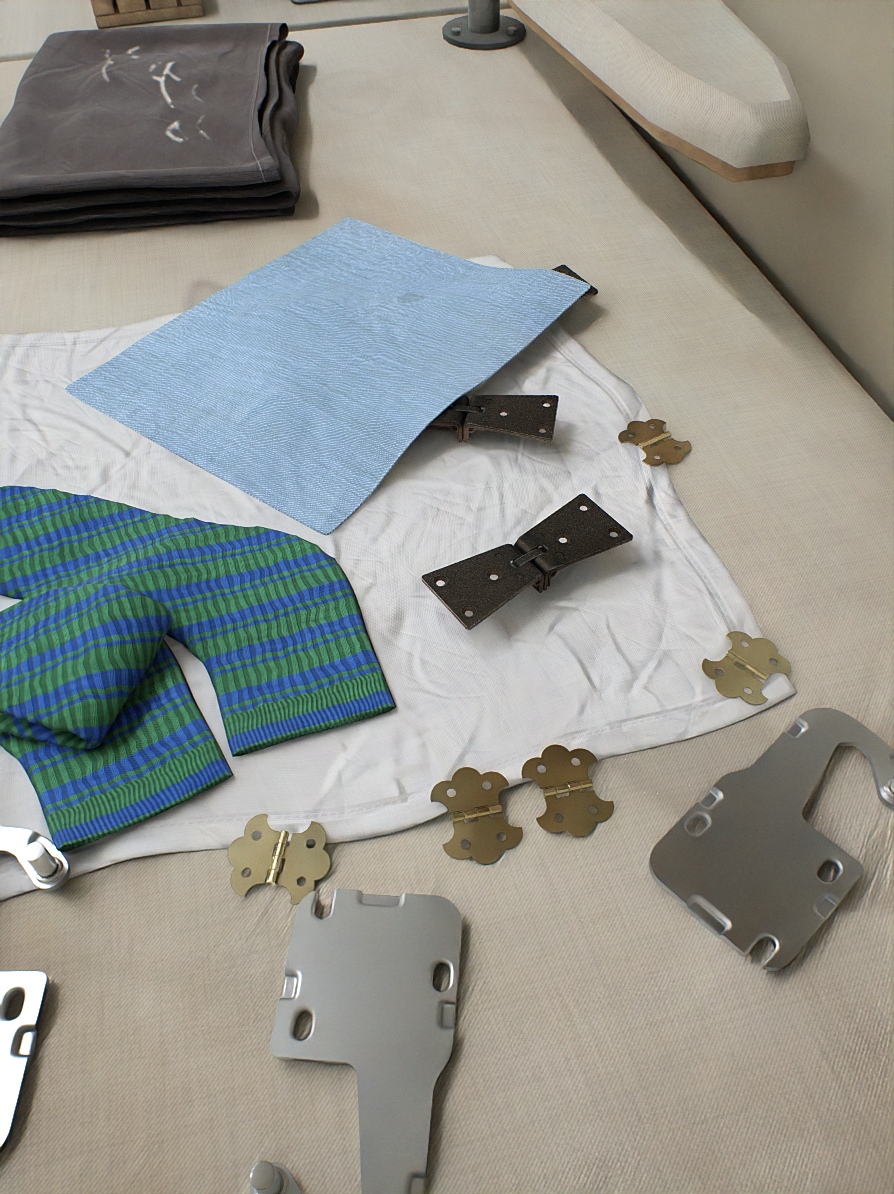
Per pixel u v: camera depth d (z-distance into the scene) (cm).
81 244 70.3
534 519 50.6
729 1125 31.9
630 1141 31.6
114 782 40.2
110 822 38.8
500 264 67.4
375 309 61.7
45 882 36.9
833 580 47.7
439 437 55.2
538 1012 34.4
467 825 38.8
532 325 60.0
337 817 39.4
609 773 40.7
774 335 61.6
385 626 46.0
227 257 68.9
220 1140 31.8
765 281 66.1
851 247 59.7
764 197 68.2
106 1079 33.1
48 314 64.3
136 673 42.4
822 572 48.1
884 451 54.1
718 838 38.1
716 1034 33.8
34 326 63.4
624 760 41.1
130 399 57.8
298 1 102.4
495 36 94.5
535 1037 33.8
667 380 58.6
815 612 46.4
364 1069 32.7
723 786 39.6
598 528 48.1
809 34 59.6
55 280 67.1
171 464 54.1
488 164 77.8
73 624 43.4
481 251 68.9
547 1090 32.7
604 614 46.4
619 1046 33.6
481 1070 33.1
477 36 94.6
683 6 59.4
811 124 61.2
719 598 46.9
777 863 37.3
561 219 71.8
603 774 40.7
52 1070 33.3
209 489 52.7
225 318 62.2
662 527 50.2
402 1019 33.8
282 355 57.8
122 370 59.7
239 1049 33.7
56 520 50.3
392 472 53.3
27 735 41.2
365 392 55.3
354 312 61.1
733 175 51.6
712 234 70.0
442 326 59.8
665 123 53.7
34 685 41.5
